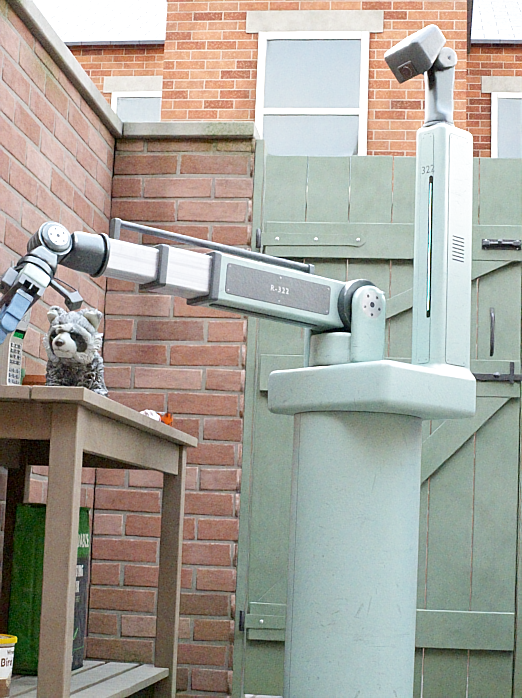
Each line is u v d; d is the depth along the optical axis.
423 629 3.793
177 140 4.116
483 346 3.905
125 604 3.937
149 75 13.078
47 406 2.138
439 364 2.614
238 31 9.414
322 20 9.330
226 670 3.873
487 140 12.536
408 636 2.614
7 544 3.051
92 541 4.025
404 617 2.604
